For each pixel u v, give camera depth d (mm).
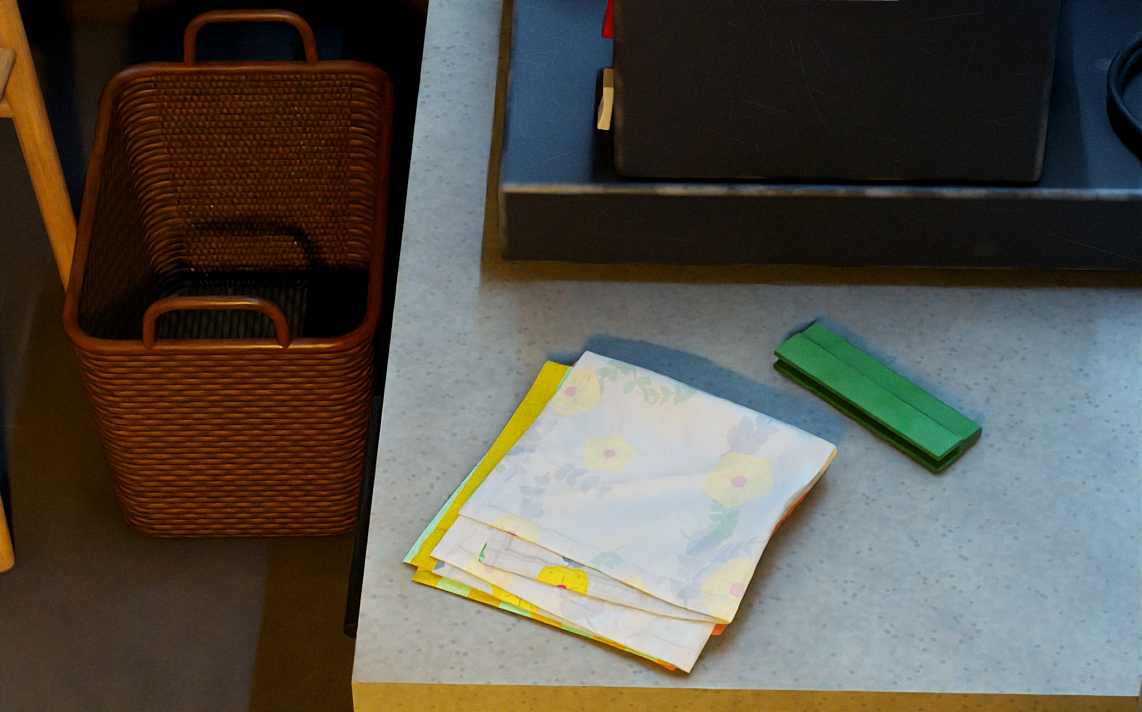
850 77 1617
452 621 1537
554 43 1753
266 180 2926
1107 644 1521
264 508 2738
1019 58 1605
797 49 1607
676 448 1600
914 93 1622
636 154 1655
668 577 1538
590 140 1693
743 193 1664
